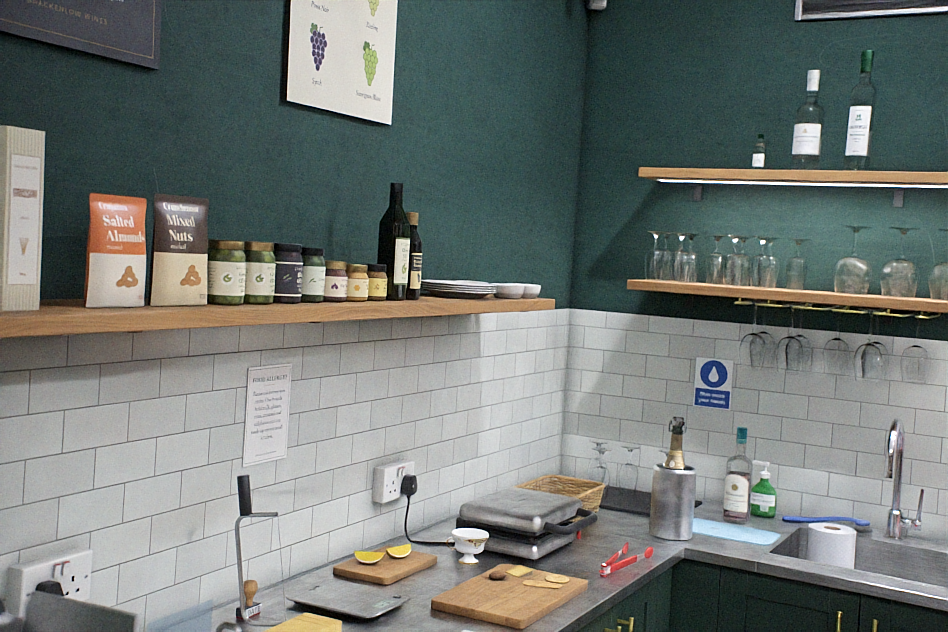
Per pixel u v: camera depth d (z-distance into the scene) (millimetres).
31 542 2008
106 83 2081
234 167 2396
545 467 3920
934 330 3493
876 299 3304
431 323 3149
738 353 3743
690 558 3169
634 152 3898
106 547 2159
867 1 3552
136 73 2141
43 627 1526
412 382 3084
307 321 2234
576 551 3050
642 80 3881
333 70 2651
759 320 3722
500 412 3576
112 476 2155
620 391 3928
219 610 2423
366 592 2532
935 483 3493
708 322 3785
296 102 2540
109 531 2162
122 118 2119
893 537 3455
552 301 3262
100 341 2100
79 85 2029
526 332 3697
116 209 1901
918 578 3384
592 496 3426
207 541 2405
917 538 3498
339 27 2660
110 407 2135
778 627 3106
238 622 2356
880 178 3321
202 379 2346
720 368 3768
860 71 3398
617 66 3919
